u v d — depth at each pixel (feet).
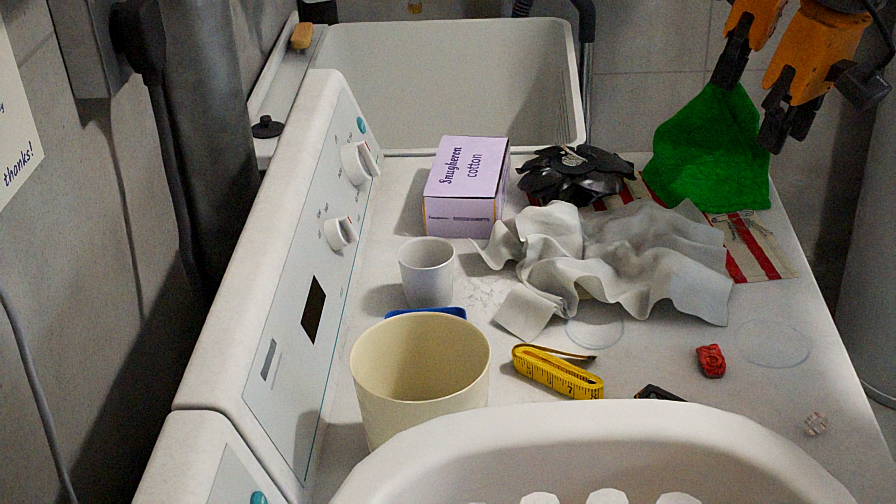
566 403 2.150
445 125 7.107
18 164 3.154
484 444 2.069
